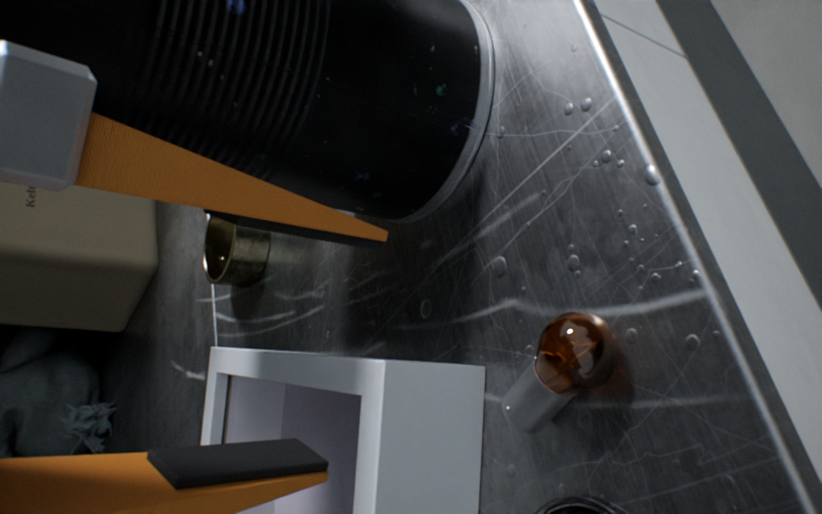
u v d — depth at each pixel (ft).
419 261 0.959
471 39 0.872
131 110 0.683
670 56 3.333
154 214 2.127
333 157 0.809
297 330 1.237
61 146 0.270
